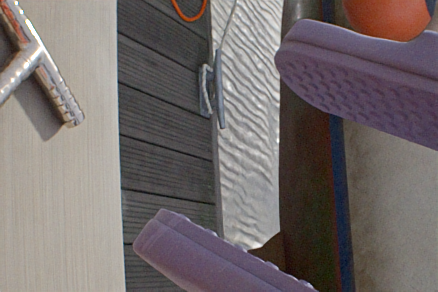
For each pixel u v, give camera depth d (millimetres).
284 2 3360
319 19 2819
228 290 121
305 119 2900
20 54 207
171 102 1981
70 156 240
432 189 2274
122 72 1744
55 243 227
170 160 1938
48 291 221
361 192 2510
